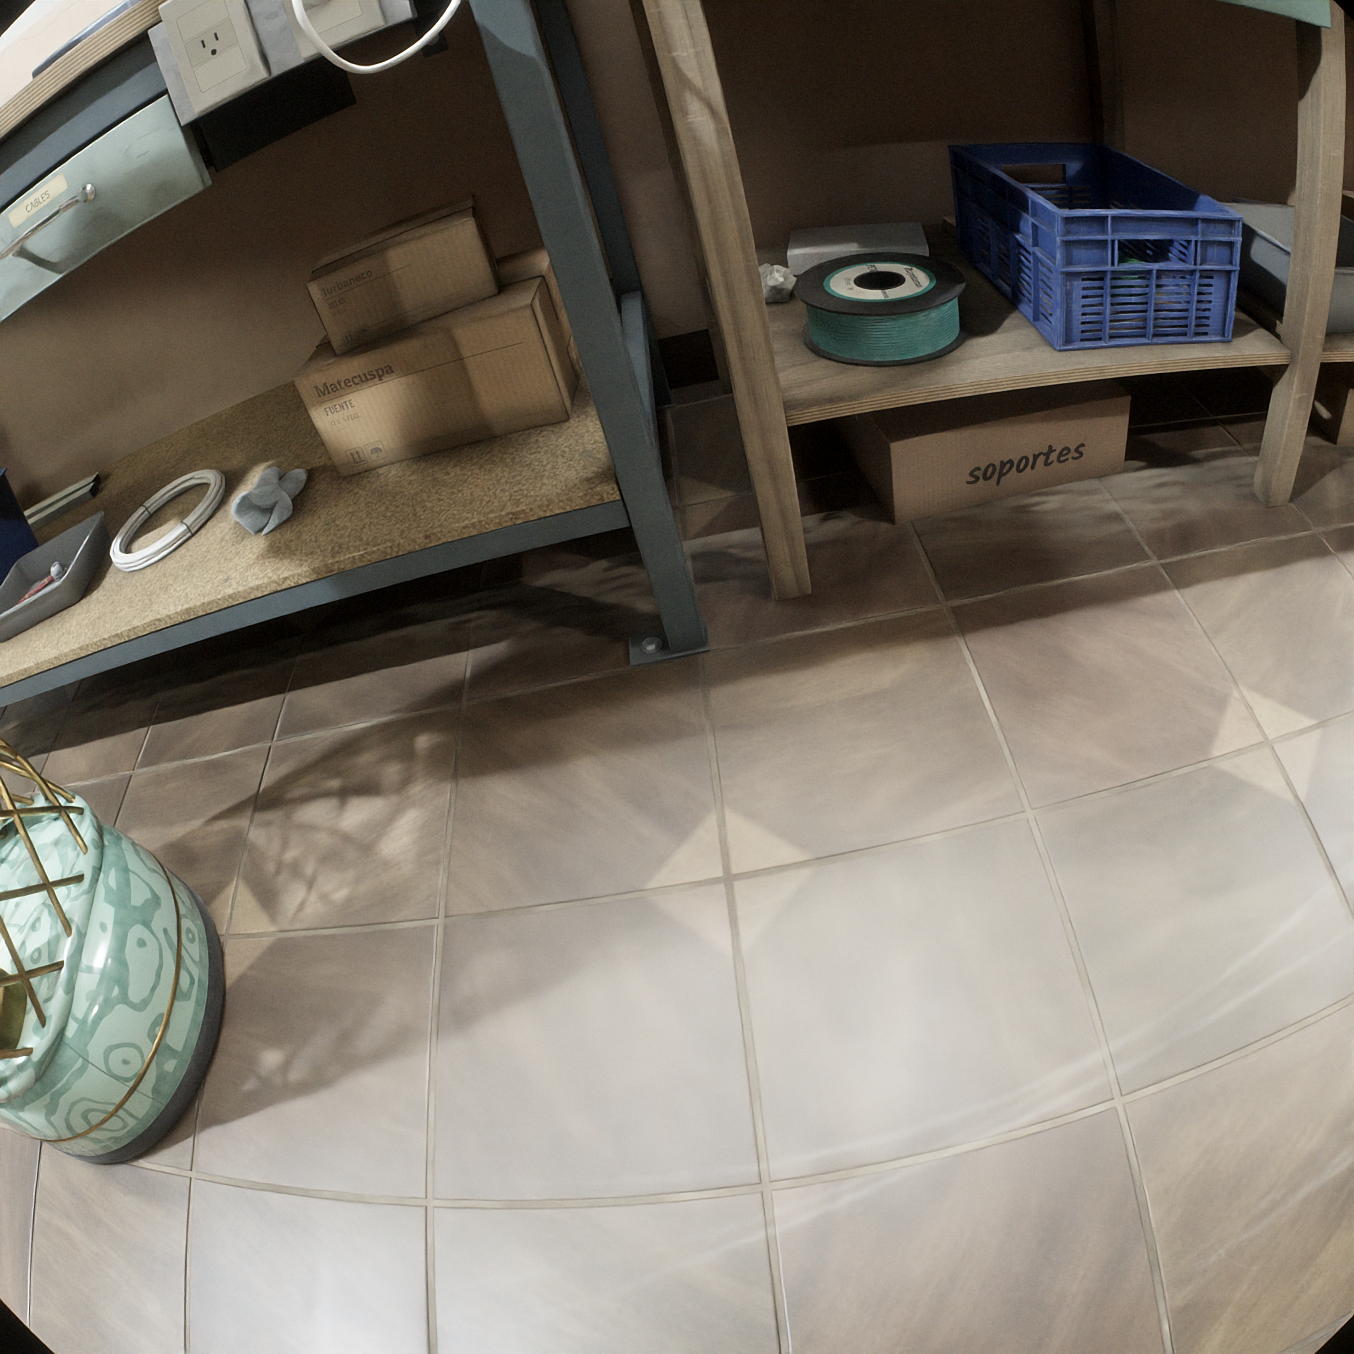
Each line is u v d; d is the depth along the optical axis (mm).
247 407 1236
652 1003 674
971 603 909
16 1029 528
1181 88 949
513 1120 617
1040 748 761
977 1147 528
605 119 1033
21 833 565
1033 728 778
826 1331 449
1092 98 968
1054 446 968
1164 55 907
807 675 889
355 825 875
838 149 1087
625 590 1046
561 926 743
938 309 807
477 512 801
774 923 704
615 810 822
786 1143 566
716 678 913
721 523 1099
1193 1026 536
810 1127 571
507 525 801
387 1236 550
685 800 813
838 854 738
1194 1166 456
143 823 948
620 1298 495
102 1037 564
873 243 1025
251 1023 717
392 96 957
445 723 954
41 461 1290
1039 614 876
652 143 1069
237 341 1212
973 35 930
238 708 1064
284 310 1189
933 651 874
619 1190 561
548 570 1109
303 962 761
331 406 857
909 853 720
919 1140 543
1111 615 851
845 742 819
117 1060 572
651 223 1168
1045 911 648
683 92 556
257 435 1125
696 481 1180
